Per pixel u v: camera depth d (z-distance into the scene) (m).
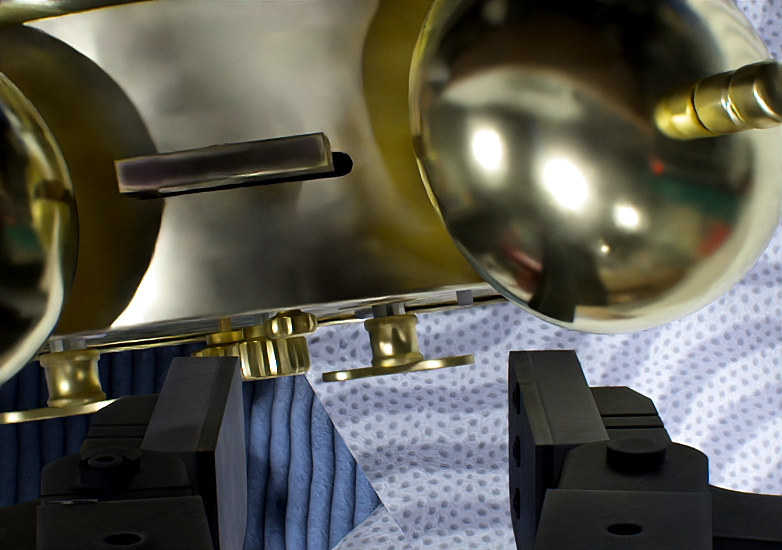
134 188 0.203
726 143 0.208
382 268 0.219
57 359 0.251
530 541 0.189
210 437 0.184
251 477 0.334
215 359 0.211
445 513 0.323
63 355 0.250
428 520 0.323
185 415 0.191
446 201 0.203
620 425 0.198
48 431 0.332
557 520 0.145
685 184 0.204
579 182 0.199
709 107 0.203
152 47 0.218
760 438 0.328
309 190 0.218
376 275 0.218
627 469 0.170
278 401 0.335
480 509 0.324
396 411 0.330
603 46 0.201
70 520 0.147
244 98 0.217
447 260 0.222
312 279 0.217
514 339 0.333
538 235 0.201
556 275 0.204
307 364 0.245
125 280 0.217
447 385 0.331
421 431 0.328
